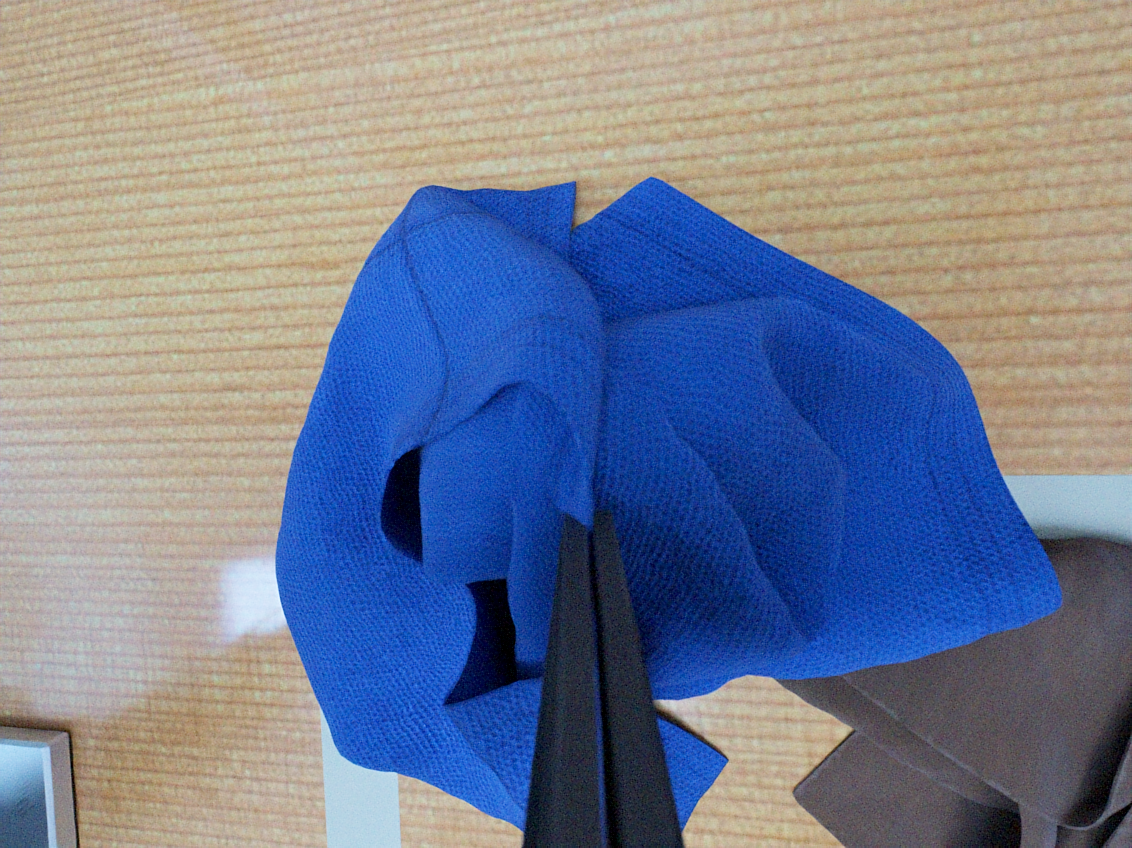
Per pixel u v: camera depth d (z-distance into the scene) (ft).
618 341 0.426
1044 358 0.512
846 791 0.557
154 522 0.698
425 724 0.608
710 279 0.558
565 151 0.584
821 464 0.431
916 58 0.521
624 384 0.391
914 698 0.493
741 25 0.547
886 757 0.548
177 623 0.698
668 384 0.399
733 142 0.553
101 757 0.728
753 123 0.549
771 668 0.480
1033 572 0.451
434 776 0.615
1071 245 0.505
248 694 0.683
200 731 0.699
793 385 0.511
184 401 0.682
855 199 0.535
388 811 0.655
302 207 0.642
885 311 0.530
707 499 0.382
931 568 0.483
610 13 0.570
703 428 0.398
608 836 0.241
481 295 0.445
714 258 0.556
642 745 0.166
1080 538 0.494
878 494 0.529
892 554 0.499
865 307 0.534
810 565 0.449
